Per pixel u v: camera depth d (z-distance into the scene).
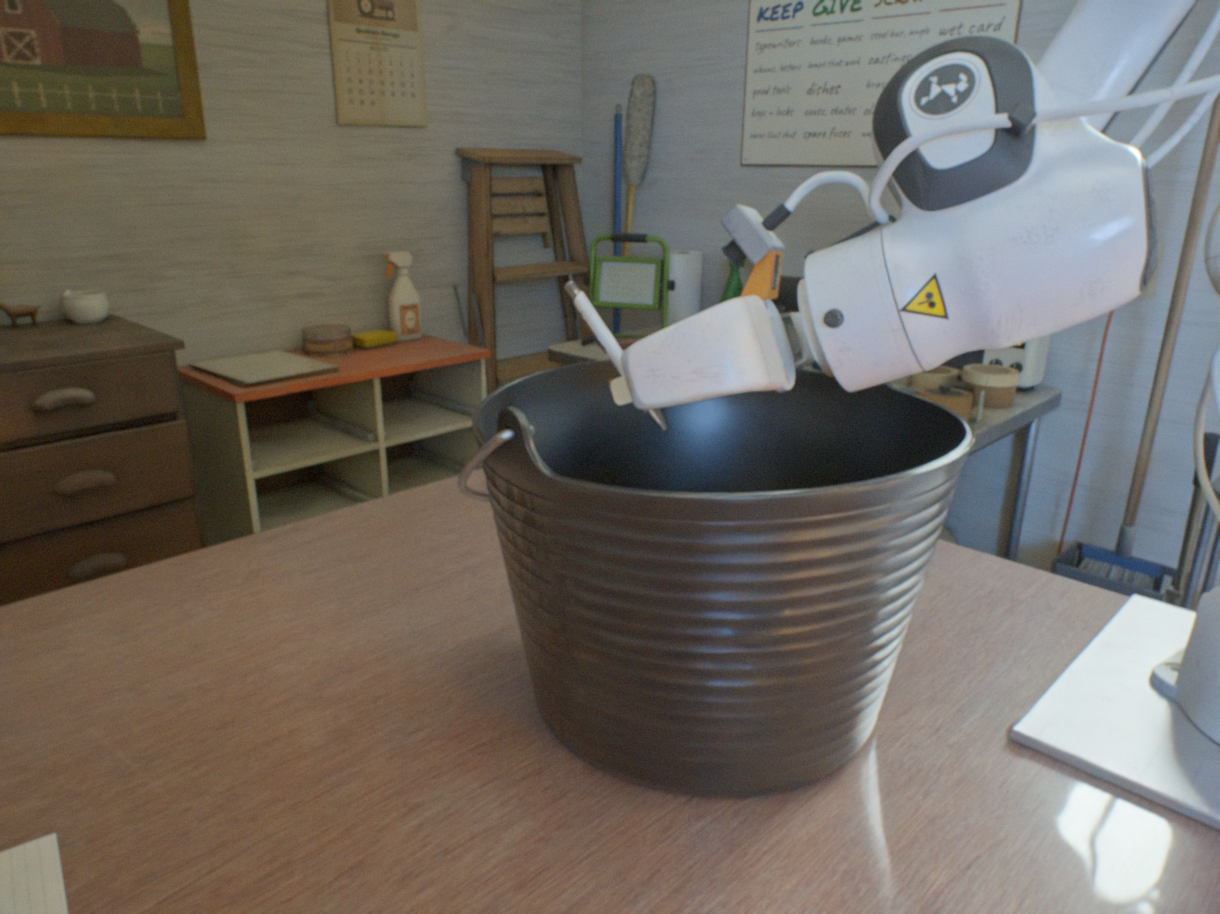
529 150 2.751
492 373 2.652
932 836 0.531
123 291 2.057
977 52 0.470
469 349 2.408
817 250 2.404
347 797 0.559
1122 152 0.443
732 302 0.479
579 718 0.564
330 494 2.406
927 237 0.479
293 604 0.801
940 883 0.497
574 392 0.721
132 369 1.702
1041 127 0.462
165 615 0.780
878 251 0.489
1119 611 0.783
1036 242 0.446
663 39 2.609
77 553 1.709
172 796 0.559
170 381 1.757
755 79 2.413
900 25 2.103
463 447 2.563
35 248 1.913
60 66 1.857
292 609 0.792
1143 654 0.714
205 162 2.118
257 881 0.494
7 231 1.871
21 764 0.587
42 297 1.944
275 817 0.542
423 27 2.437
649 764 0.548
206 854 0.513
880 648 0.542
